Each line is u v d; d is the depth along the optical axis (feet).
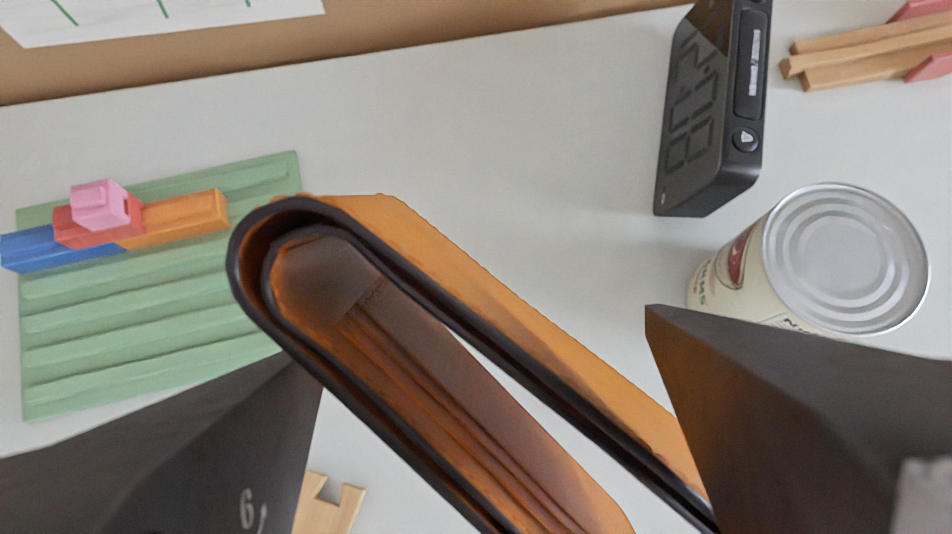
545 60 1.496
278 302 0.257
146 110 1.471
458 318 0.266
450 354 0.449
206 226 1.320
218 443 0.208
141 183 1.396
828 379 0.181
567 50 1.503
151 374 1.260
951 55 1.372
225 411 0.218
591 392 0.295
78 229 1.226
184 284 1.311
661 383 1.275
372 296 0.390
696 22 1.382
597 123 1.446
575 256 1.355
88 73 1.491
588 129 1.442
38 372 1.279
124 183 1.418
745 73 1.178
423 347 0.393
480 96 1.471
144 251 1.350
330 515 1.168
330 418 1.264
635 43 1.506
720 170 1.129
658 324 0.303
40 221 1.355
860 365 0.190
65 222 1.213
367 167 1.422
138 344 1.292
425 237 0.379
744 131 1.145
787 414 0.174
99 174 1.425
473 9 1.496
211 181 1.377
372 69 1.495
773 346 0.221
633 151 1.425
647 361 1.288
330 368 0.262
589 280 1.339
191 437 0.194
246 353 1.276
